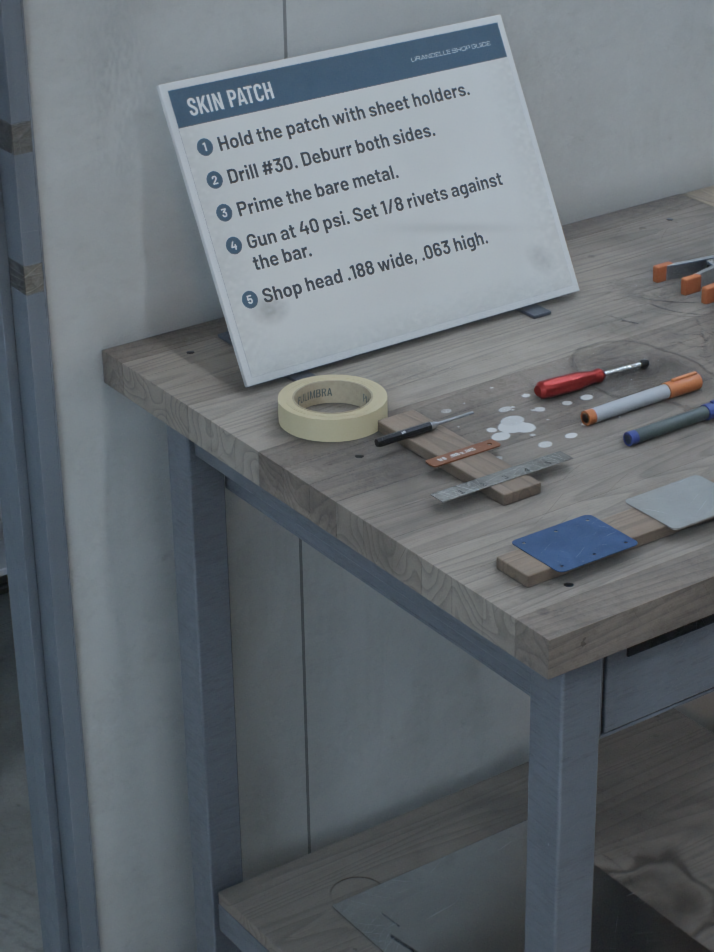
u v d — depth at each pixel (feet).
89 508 8.104
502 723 9.792
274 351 7.569
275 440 7.207
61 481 7.967
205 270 8.017
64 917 8.870
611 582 6.347
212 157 7.528
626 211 9.058
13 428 7.905
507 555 6.414
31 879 10.055
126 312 7.889
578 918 6.792
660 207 9.093
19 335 7.743
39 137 7.440
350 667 9.142
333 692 9.138
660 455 7.064
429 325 7.886
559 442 7.160
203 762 8.500
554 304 8.191
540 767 6.575
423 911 8.618
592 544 6.459
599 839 9.032
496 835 9.059
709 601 6.395
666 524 6.555
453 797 9.311
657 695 6.668
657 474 6.948
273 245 7.609
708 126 9.194
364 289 7.769
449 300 7.938
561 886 6.690
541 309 8.116
